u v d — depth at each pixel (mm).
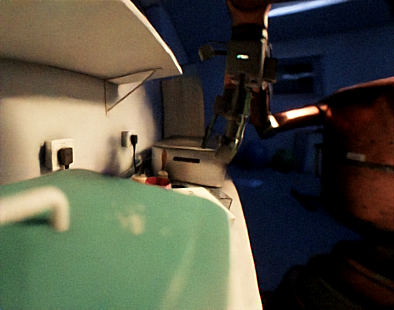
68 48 314
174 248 64
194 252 56
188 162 506
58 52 333
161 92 1125
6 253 74
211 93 2951
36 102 405
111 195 149
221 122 2800
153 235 81
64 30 240
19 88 372
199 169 481
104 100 594
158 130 1061
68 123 478
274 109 1599
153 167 658
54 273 61
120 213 115
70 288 51
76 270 63
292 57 1055
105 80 586
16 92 367
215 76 2785
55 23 217
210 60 2810
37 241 87
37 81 404
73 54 347
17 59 354
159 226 88
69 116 480
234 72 137
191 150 514
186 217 89
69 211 125
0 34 232
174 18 1977
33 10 180
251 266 103
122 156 698
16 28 221
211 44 2453
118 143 669
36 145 409
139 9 1404
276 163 1410
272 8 754
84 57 366
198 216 85
